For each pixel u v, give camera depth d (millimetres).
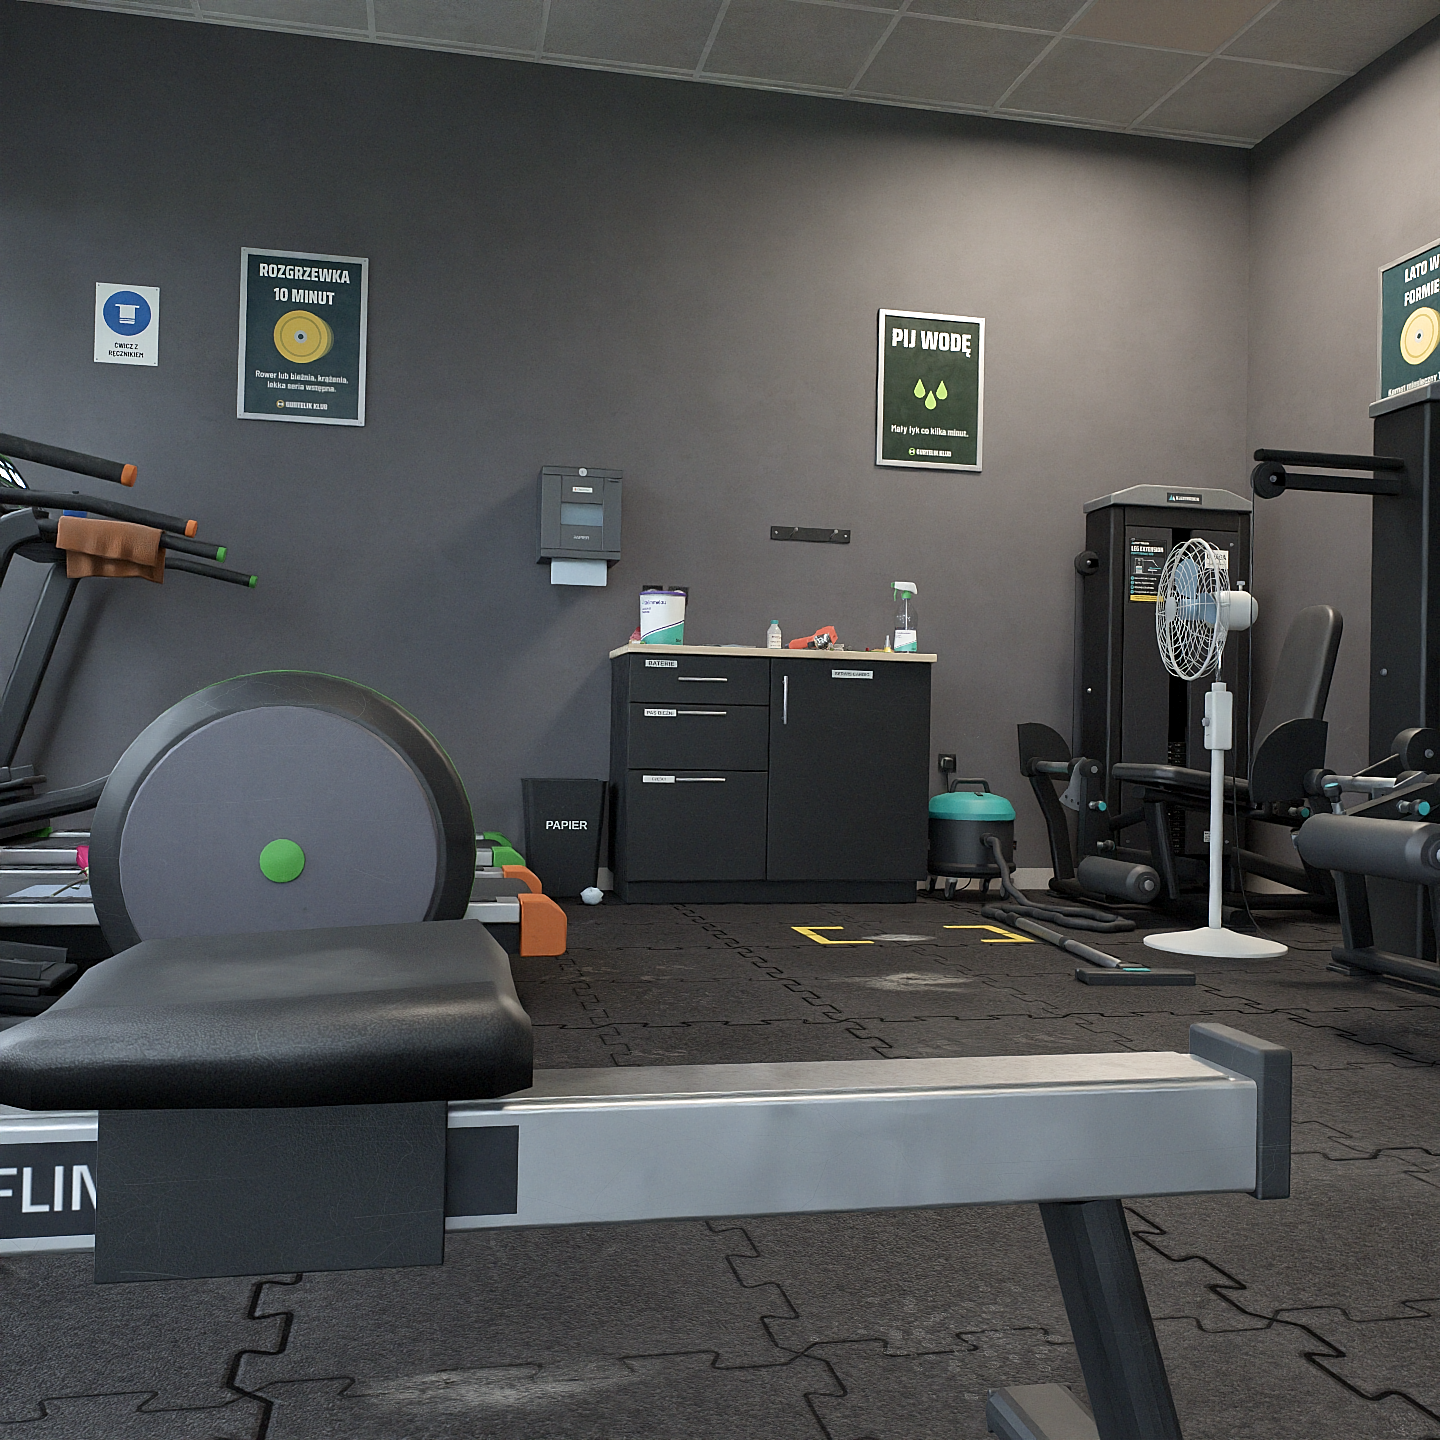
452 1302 1419
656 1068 871
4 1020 2251
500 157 5185
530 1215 787
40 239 4854
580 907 4691
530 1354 1304
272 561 5005
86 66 4889
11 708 4714
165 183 4940
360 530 5069
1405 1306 1460
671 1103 806
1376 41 4939
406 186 5113
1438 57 4745
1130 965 3468
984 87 5348
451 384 5141
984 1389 1253
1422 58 4822
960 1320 1401
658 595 4852
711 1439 1153
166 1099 644
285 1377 1247
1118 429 5695
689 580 5320
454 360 5144
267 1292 1434
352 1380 1244
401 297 5106
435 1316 1384
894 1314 1412
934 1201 837
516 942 3074
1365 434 5071
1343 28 4855
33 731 4835
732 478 5358
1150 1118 867
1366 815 3131
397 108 5109
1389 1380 1288
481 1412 1190
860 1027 2823
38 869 3456
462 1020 672
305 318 5029
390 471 5093
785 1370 1282
